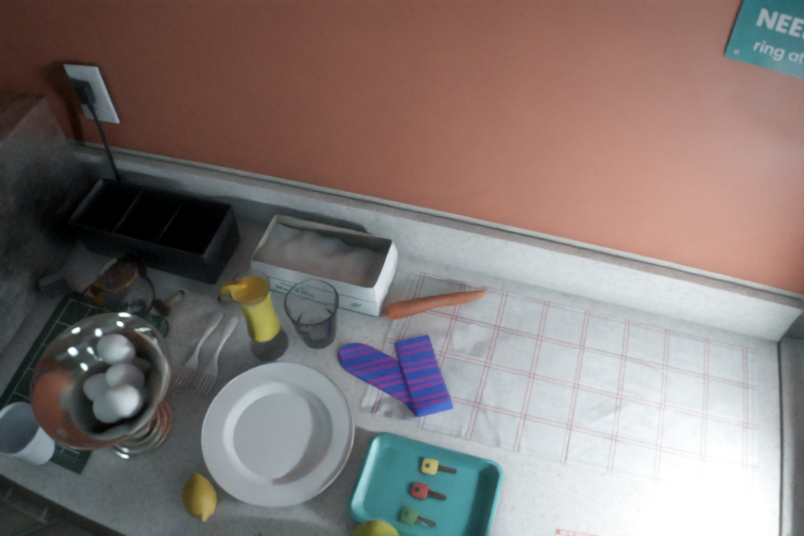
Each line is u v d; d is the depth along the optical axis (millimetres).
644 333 1008
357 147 976
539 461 886
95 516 843
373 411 941
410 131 917
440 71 817
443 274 1094
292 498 845
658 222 903
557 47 734
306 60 868
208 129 1045
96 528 1297
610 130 805
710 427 902
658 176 837
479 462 877
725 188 812
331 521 842
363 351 1002
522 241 1005
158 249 1045
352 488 871
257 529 836
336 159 1012
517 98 813
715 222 865
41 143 989
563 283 1045
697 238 901
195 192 1160
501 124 856
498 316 1038
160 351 836
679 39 670
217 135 1050
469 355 994
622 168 847
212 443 896
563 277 1033
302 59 868
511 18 723
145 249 1061
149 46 928
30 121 950
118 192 1160
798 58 626
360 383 971
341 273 1063
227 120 1014
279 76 906
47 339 1026
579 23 699
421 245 1082
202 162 1121
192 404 954
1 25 976
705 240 898
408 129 915
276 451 898
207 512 819
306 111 947
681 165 809
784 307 917
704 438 891
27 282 1030
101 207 1161
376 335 1023
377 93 879
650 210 890
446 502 851
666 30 668
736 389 938
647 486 854
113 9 885
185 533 831
